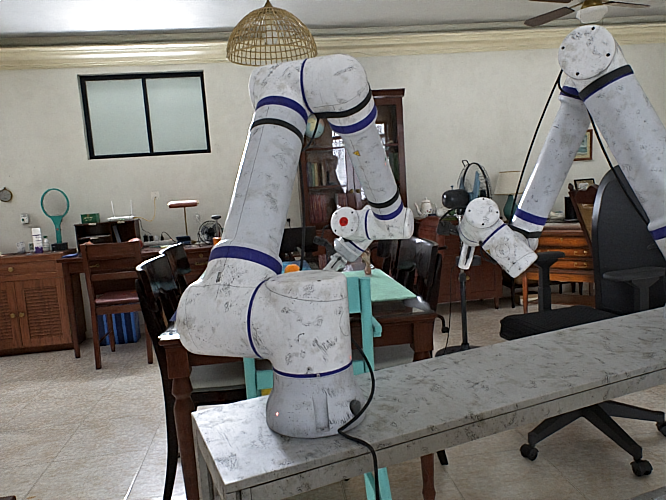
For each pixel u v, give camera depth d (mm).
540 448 2356
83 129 4505
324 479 939
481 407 1084
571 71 1432
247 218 1164
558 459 2260
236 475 891
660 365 1262
